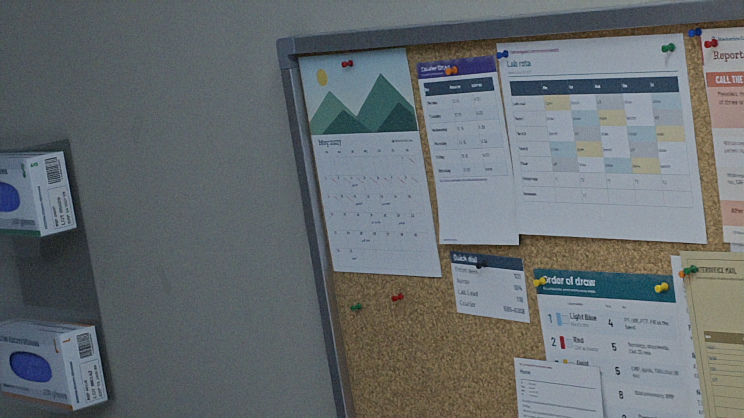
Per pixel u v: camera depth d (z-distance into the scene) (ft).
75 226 9.803
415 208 7.570
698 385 6.557
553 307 7.056
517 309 7.219
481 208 7.247
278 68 8.182
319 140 7.977
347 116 7.791
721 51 6.153
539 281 7.050
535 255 7.079
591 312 6.902
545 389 7.170
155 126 9.068
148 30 8.936
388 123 7.590
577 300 6.947
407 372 7.848
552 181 6.915
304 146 8.013
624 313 6.769
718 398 6.488
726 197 6.267
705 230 6.378
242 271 8.740
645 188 6.558
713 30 6.161
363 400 8.134
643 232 6.600
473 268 7.371
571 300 6.972
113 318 9.783
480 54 7.082
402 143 7.547
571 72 6.723
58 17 9.574
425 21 7.356
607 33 6.548
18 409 10.880
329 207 8.022
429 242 7.545
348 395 8.179
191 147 8.858
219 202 8.769
